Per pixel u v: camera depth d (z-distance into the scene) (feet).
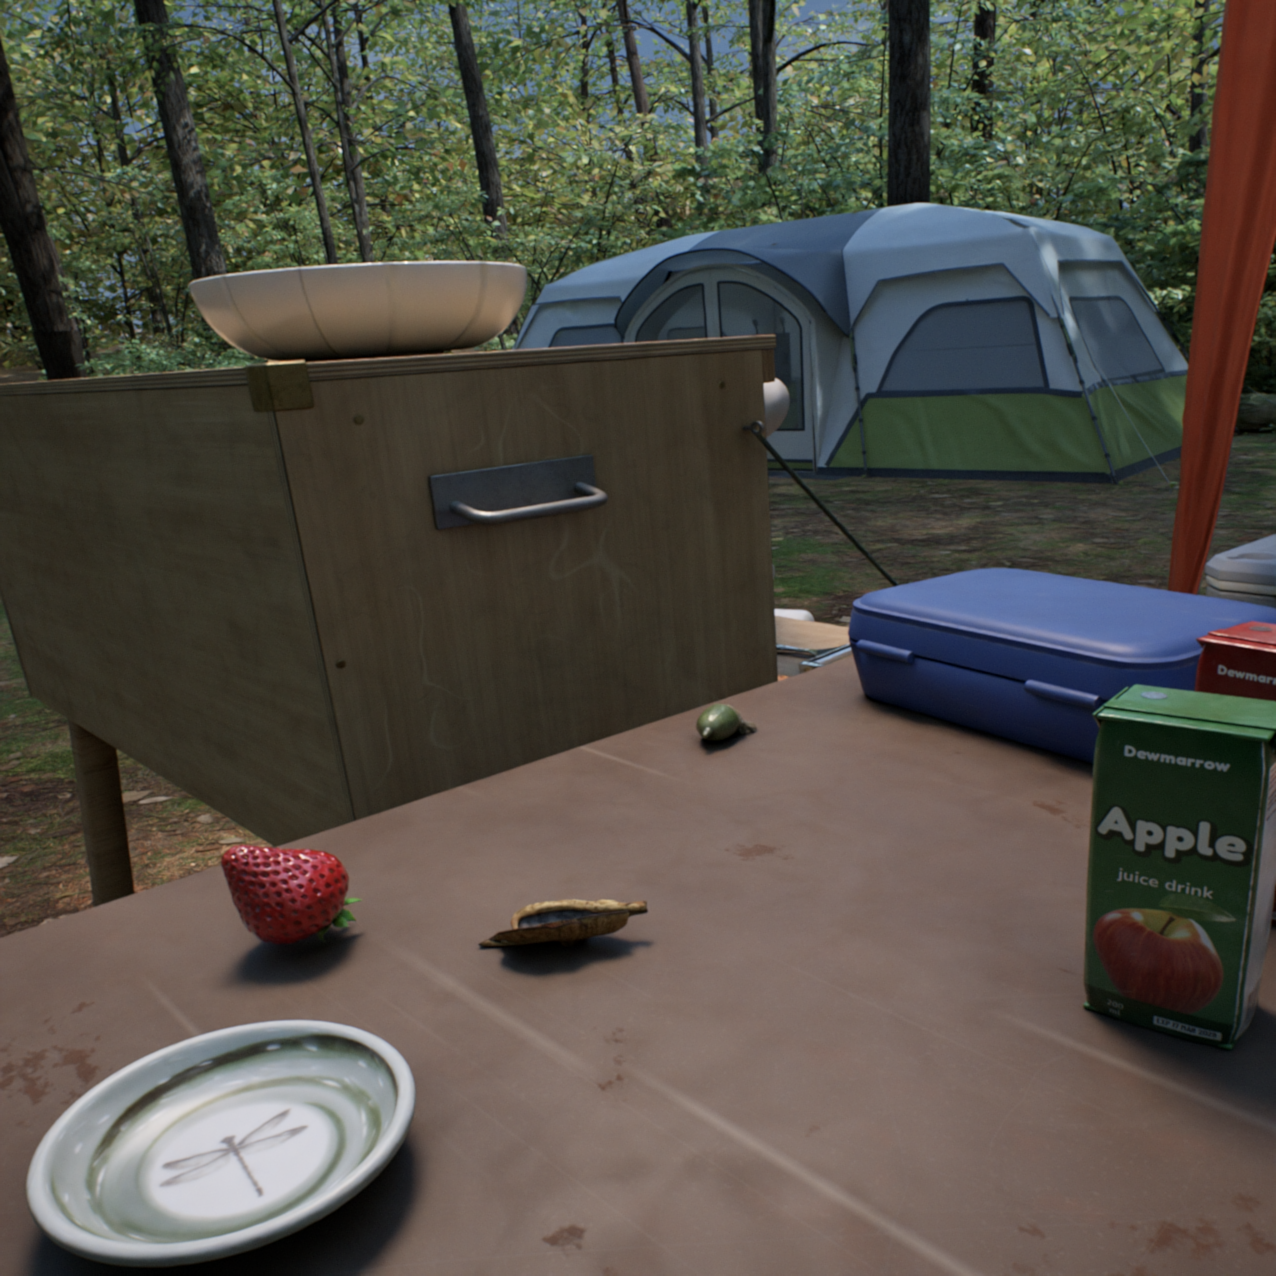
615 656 2.814
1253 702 1.086
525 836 1.719
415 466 2.346
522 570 2.576
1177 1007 1.128
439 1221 0.962
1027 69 62.001
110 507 3.011
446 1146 1.053
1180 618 1.892
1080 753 1.857
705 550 2.937
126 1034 1.265
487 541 2.499
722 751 2.023
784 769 1.920
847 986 1.270
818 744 2.028
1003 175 50.296
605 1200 0.973
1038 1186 0.958
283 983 1.350
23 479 3.555
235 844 7.880
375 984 1.335
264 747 2.706
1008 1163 0.987
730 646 3.075
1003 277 24.275
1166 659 1.730
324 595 2.276
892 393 25.684
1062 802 1.719
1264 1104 1.040
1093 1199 0.940
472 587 2.499
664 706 2.961
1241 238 6.570
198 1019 1.286
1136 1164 0.976
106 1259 0.862
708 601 2.984
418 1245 0.937
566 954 1.375
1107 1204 0.934
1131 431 24.459
